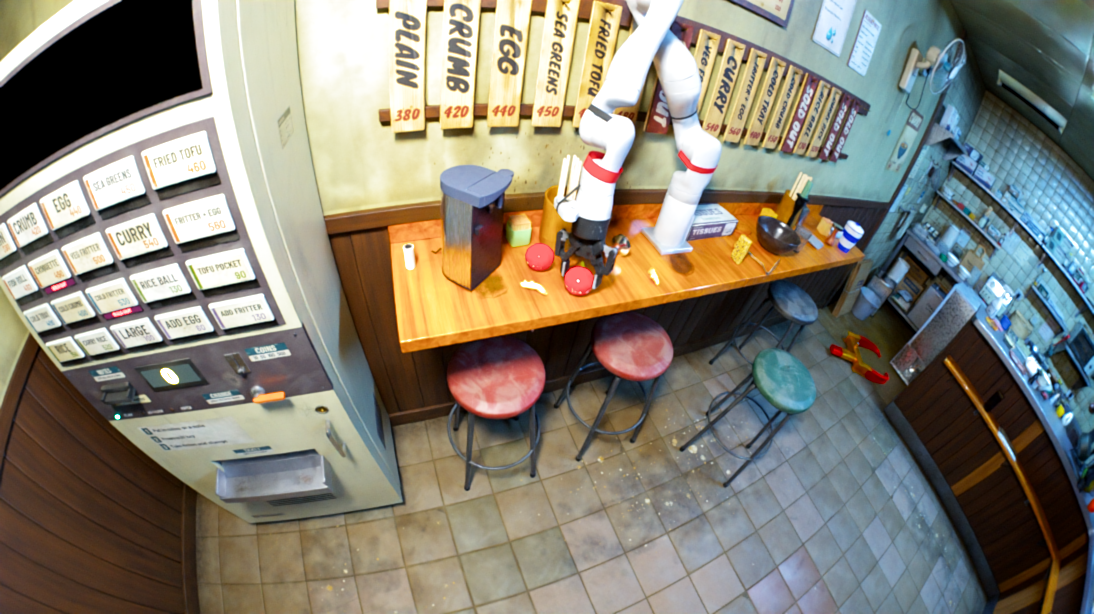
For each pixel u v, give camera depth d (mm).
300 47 511
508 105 744
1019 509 774
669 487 1453
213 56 231
